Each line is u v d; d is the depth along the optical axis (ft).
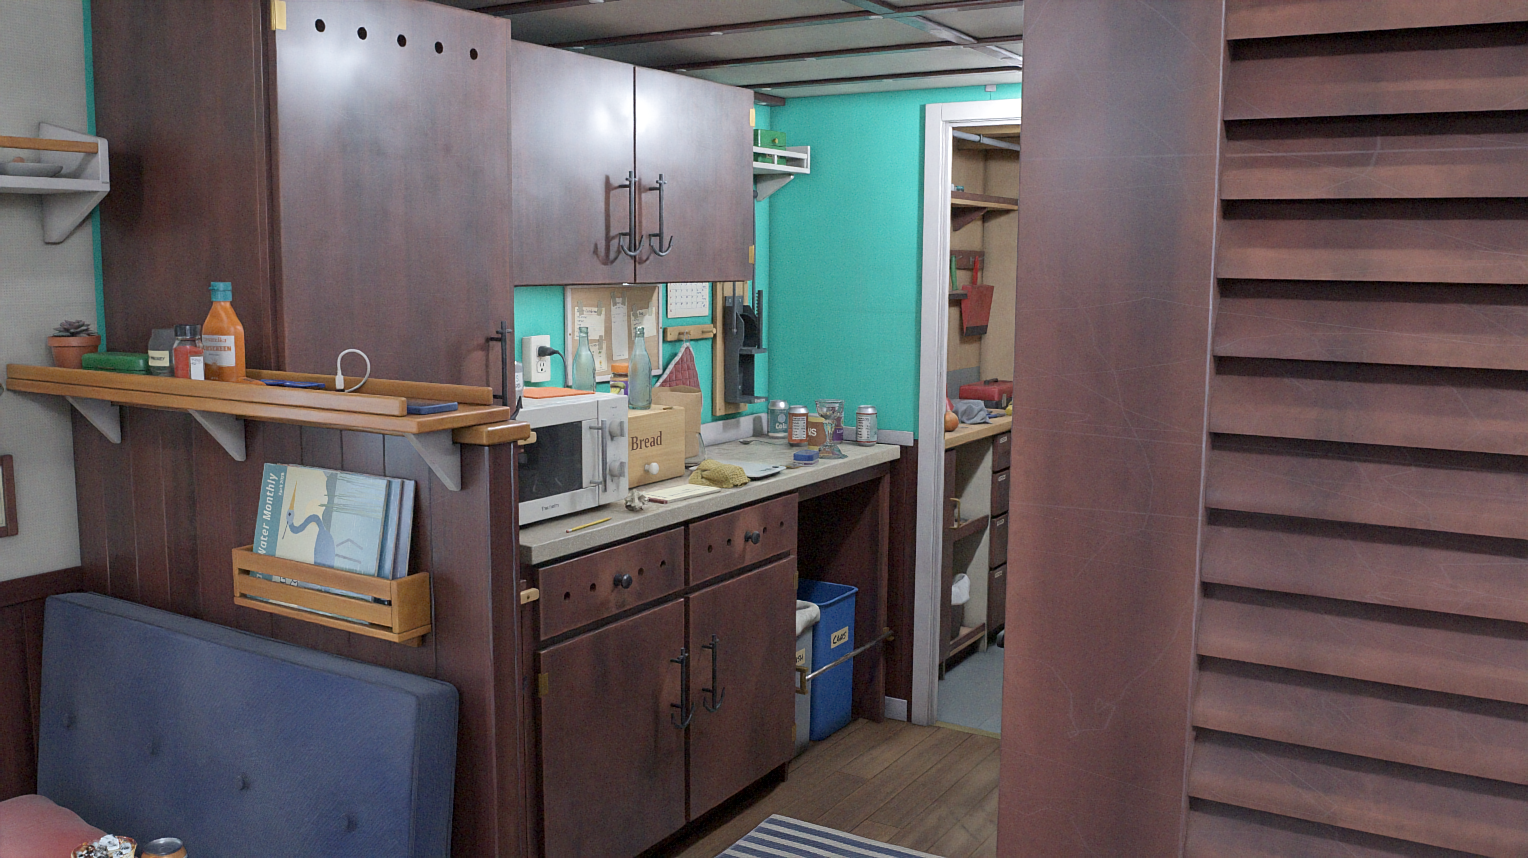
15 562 7.183
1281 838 1.449
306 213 6.793
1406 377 1.342
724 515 10.530
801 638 12.489
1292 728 1.414
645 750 9.822
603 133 9.617
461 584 5.848
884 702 13.599
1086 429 1.492
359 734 5.828
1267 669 1.451
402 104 7.299
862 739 13.099
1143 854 1.510
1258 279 1.419
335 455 6.205
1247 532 1.439
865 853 10.525
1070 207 1.474
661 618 9.875
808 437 12.770
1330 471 1.381
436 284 7.633
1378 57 1.318
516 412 8.136
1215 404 1.426
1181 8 1.385
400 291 7.397
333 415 5.619
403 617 5.806
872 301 13.310
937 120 12.674
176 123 6.978
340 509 6.103
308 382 6.405
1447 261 1.285
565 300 11.071
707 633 10.444
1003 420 15.893
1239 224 1.409
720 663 10.646
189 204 6.989
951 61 10.963
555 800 8.939
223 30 6.689
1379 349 1.327
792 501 11.469
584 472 9.464
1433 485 1.326
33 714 7.330
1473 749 1.321
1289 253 1.366
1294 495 1.388
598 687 9.265
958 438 14.534
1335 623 1.396
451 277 7.733
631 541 9.494
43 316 7.220
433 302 7.623
